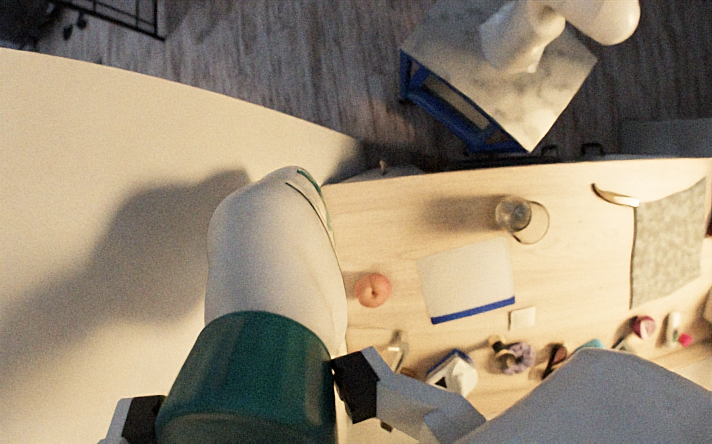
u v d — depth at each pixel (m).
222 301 0.091
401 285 0.630
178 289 0.201
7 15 0.499
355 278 0.648
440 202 0.568
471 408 0.057
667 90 0.971
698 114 0.932
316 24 1.329
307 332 0.081
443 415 0.056
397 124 1.394
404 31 1.259
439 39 0.623
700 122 0.591
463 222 0.568
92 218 0.133
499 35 0.512
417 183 0.568
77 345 0.110
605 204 0.488
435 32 0.620
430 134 1.374
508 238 0.556
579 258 0.530
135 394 0.140
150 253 0.178
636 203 0.455
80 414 0.098
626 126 1.072
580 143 1.207
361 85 1.377
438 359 0.662
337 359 0.082
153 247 0.181
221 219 0.118
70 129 0.116
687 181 0.414
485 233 0.564
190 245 0.221
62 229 0.112
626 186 0.466
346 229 0.622
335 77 1.390
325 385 0.069
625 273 0.509
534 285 0.568
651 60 0.957
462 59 0.626
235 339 0.066
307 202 0.145
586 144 0.862
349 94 1.401
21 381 0.073
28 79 0.085
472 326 0.622
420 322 0.645
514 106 0.628
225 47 1.451
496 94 0.631
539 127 0.627
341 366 0.079
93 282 0.129
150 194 0.182
